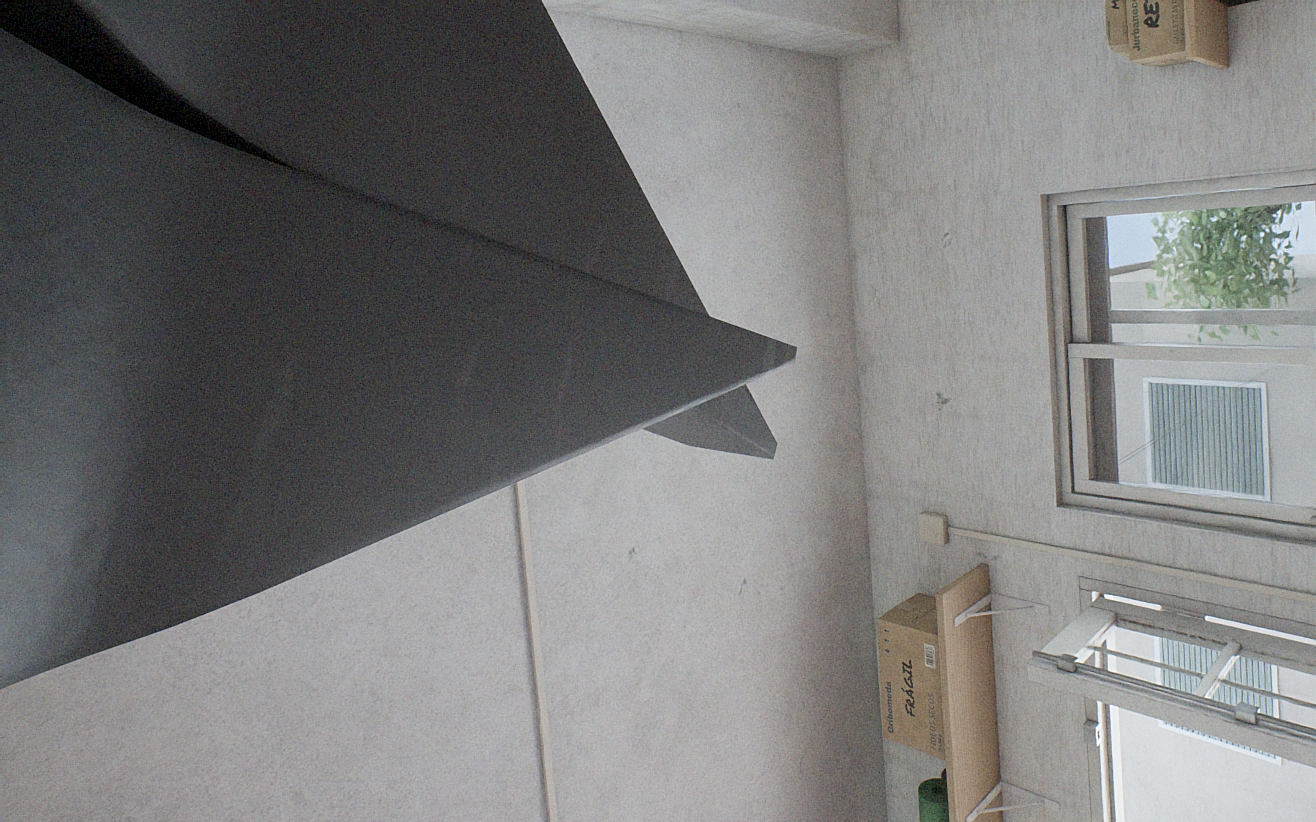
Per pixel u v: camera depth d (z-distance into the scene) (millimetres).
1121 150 2033
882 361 2550
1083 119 2084
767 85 2327
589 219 52
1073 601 2227
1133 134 2011
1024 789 2376
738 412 72
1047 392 2217
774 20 2057
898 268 2480
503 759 1740
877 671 2678
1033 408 2247
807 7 2108
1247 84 1845
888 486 2581
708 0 1865
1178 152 1950
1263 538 1918
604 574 1925
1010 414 2293
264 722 1424
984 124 2257
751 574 2269
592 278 53
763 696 2300
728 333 69
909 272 2457
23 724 1212
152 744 1315
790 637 2381
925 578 2526
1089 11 2048
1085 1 2052
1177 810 10623
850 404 2585
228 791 1388
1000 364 2297
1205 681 1767
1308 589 1867
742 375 71
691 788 2110
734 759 2219
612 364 56
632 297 57
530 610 1774
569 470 1860
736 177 2238
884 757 2697
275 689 1436
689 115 2120
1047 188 2162
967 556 2424
